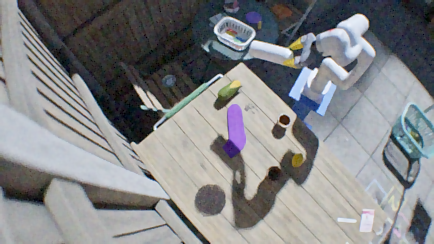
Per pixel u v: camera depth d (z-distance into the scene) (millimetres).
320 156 1142
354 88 2208
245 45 1440
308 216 1039
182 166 1139
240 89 1277
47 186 277
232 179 1115
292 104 2154
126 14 1417
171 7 1664
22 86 348
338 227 1009
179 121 1219
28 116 317
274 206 1064
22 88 344
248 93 1268
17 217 192
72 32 1203
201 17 1628
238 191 1094
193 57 2344
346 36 681
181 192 1095
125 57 1726
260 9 1653
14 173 209
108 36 1444
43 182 269
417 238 1608
